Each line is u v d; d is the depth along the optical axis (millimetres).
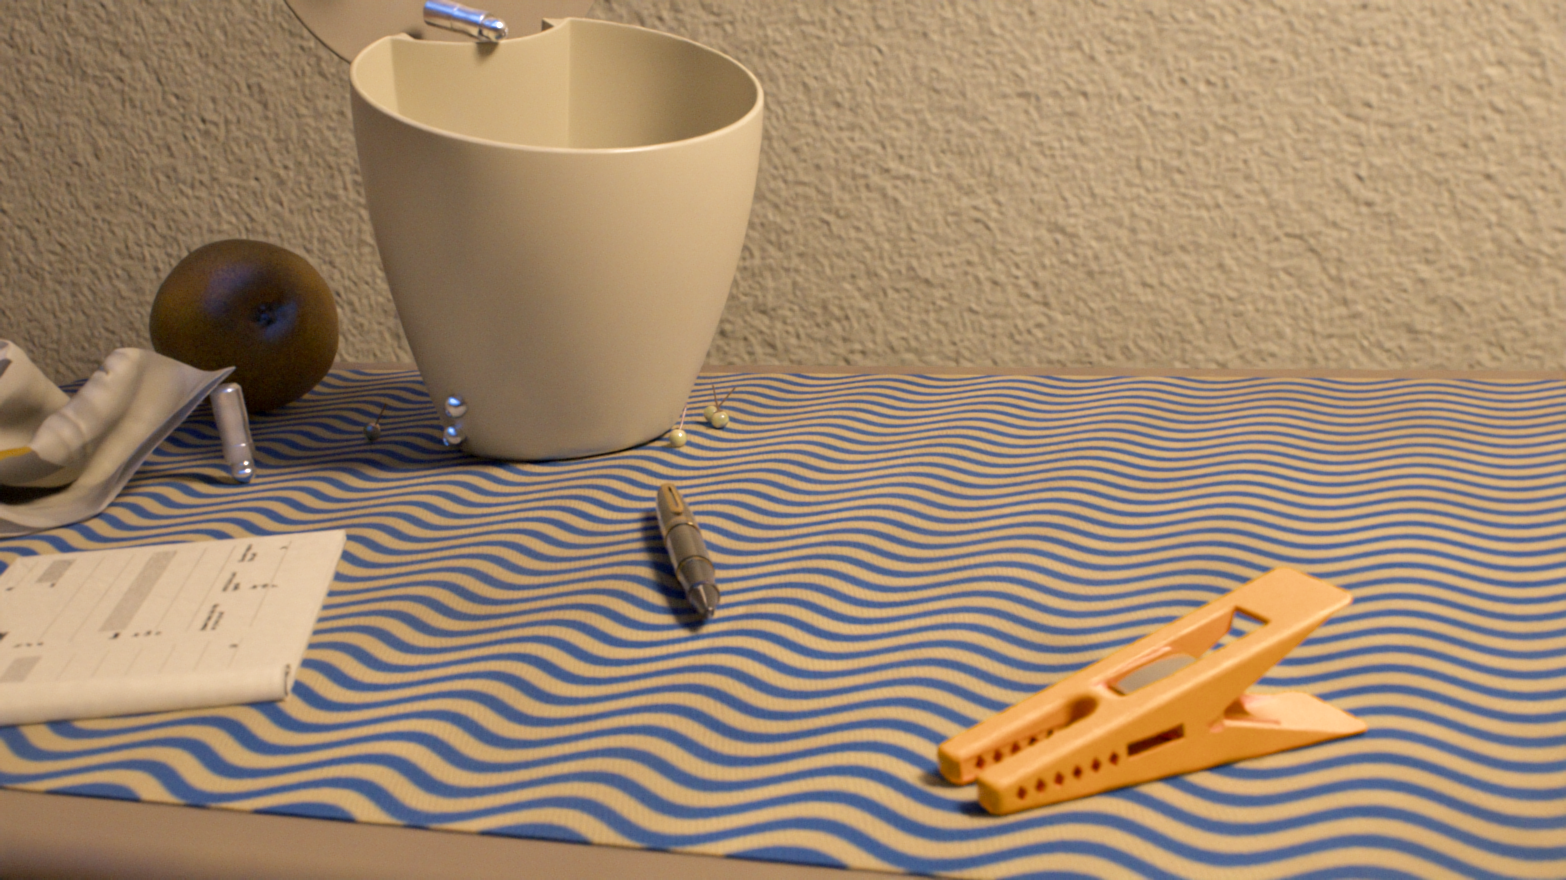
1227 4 895
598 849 415
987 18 932
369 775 460
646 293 710
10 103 1125
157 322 848
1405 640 506
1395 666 488
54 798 461
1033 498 660
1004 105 939
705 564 573
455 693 511
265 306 840
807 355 1002
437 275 707
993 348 969
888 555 607
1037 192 944
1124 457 706
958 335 973
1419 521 607
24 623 577
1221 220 919
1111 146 927
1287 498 642
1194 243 925
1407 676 481
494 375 725
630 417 747
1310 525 610
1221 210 918
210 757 477
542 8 817
